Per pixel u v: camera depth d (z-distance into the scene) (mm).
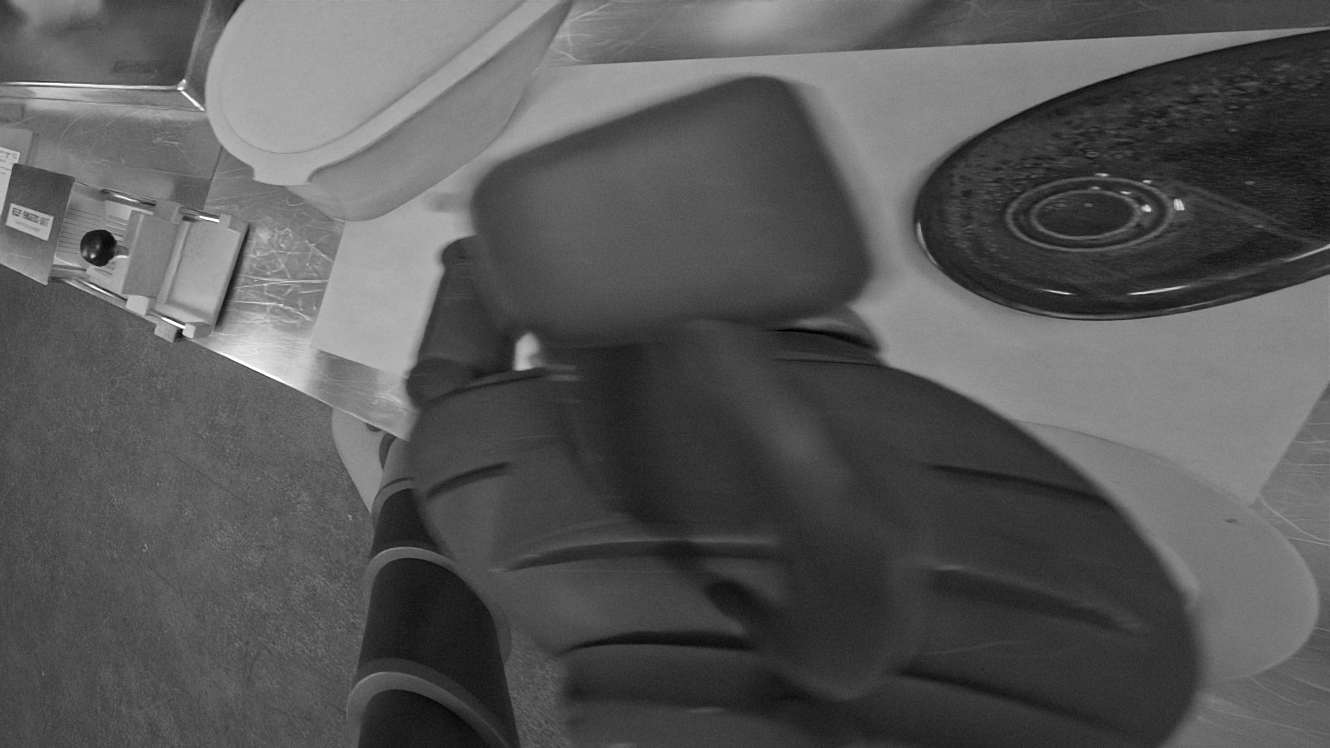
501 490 56
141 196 567
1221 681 192
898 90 248
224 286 486
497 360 85
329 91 216
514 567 53
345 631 1189
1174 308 197
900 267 246
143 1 541
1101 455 207
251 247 493
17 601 2090
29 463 2079
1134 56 210
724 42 288
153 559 1601
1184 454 200
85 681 1788
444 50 191
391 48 200
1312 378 185
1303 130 186
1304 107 186
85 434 1850
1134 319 207
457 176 376
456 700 294
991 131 225
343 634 1192
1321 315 185
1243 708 191
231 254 479
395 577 437
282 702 1286
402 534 498
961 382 233
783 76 273
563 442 52
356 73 209
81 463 1858
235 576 1396
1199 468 198
